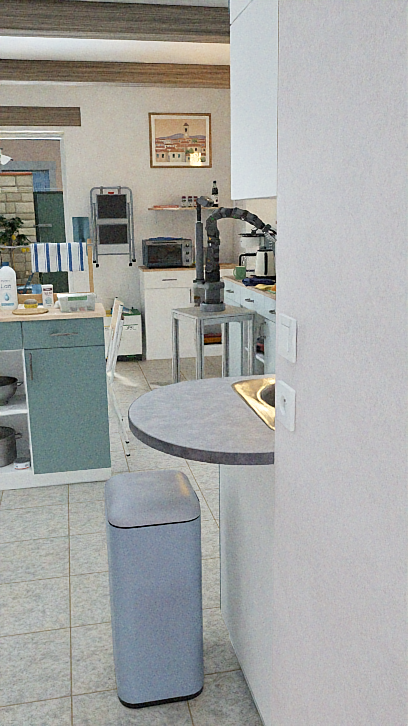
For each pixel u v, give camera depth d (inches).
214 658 81.52
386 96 32.09
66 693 75.90
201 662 74.52
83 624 88.70
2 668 80.26
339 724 43.53
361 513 38.07
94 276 249.37
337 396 40.51
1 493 130.82
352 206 36.70
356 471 38.40
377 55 32.71
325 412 42.63
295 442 48.92
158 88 238.81
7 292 130.45
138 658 71.74
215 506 123.59
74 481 135.03
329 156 39.40
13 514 121.59
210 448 55.34
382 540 35.58
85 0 139.67
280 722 57.54
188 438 57.86
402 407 32.49
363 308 36.14
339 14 36.73
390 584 34.95
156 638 71.63
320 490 44.40
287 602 53.35
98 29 141.42
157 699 73.45
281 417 50.51
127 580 69.40
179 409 66.36
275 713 58.97
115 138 239.67
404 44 30.11
